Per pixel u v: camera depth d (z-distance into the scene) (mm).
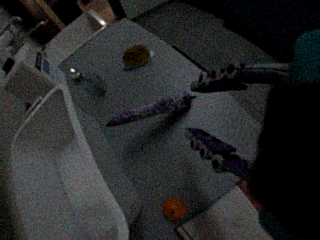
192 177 296
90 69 522
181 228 254
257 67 71
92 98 455
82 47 620
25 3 605
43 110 294
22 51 307
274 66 59
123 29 580
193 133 150
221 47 1514
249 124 305
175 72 410
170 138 341
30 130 298
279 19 889
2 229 141
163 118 364
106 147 326
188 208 273
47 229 211
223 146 112
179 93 322
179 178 302
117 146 367
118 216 154
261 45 1400
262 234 204
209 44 1574
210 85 120
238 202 246
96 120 416
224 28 1631
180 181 299
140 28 547
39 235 183
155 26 1961
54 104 306
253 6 1031
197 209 268
